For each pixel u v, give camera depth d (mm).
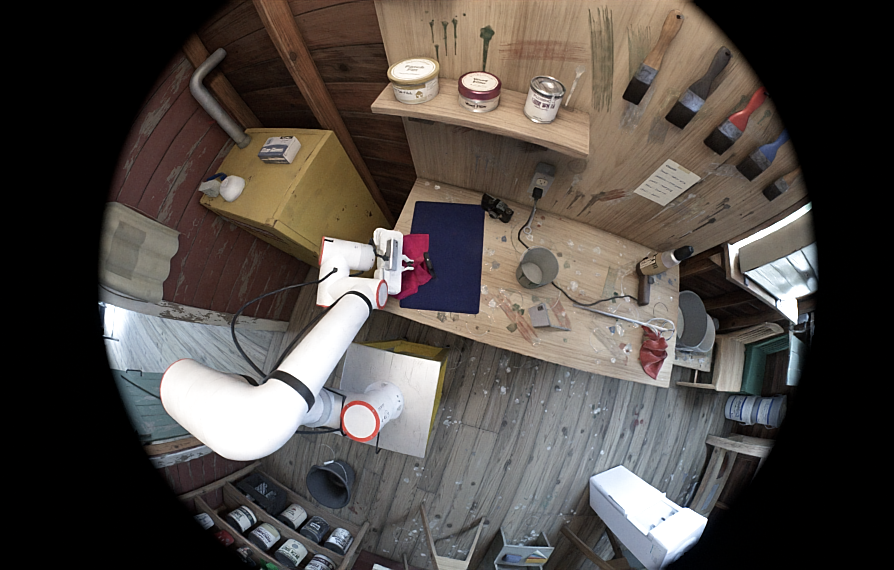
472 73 413
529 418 1467
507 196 879
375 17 400
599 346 746
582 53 323
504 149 656
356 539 1002
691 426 1352
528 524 1222
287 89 676
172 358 1508
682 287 1206
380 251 675
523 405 1494
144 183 419
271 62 538
